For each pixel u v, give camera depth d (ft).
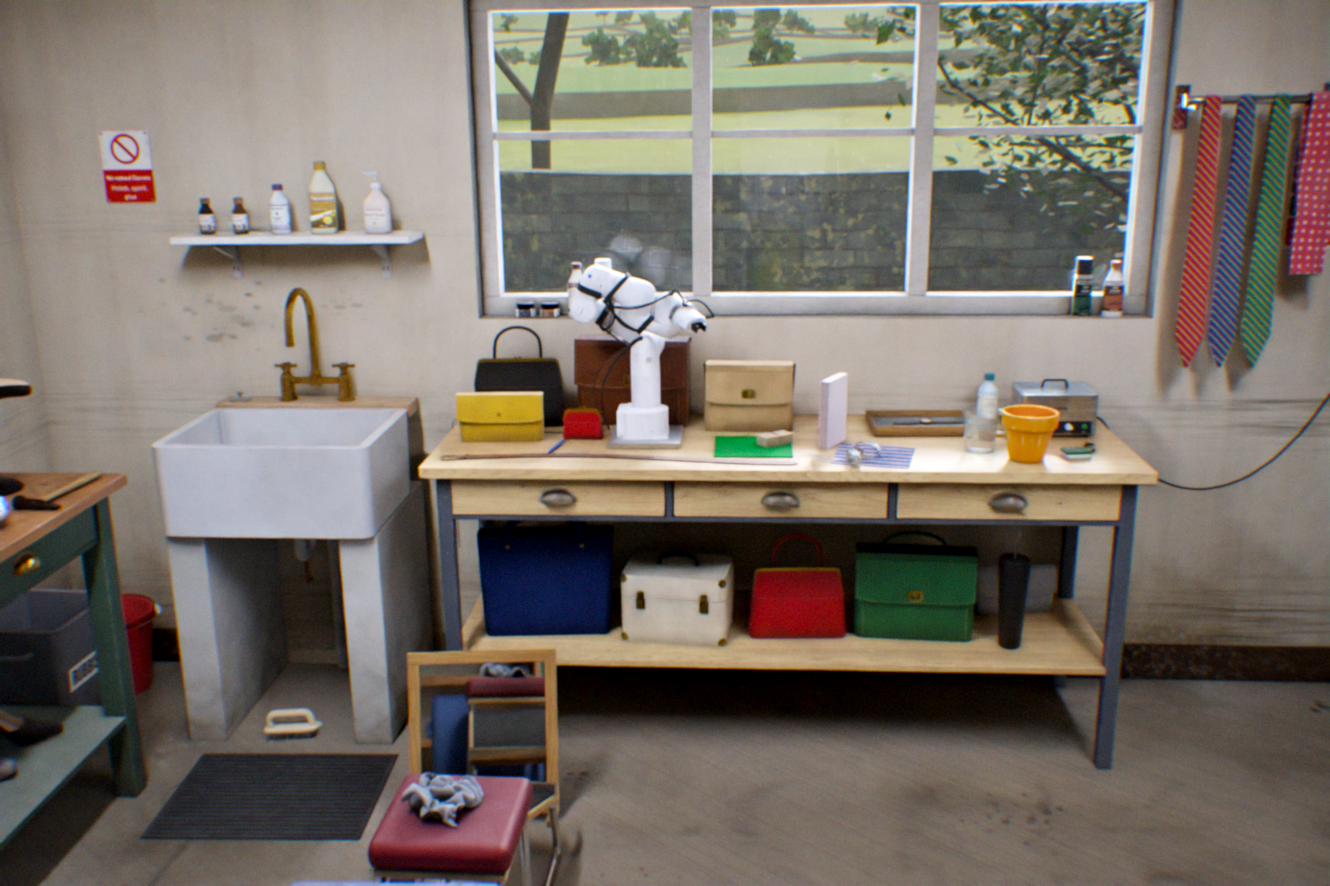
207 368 12.659
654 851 10.009
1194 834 10.151
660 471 10.557
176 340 12.602
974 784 10.929
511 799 8.249
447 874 7.797
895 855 9.918
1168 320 11.907
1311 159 10.973
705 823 10.388
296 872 9.791
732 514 10.734
